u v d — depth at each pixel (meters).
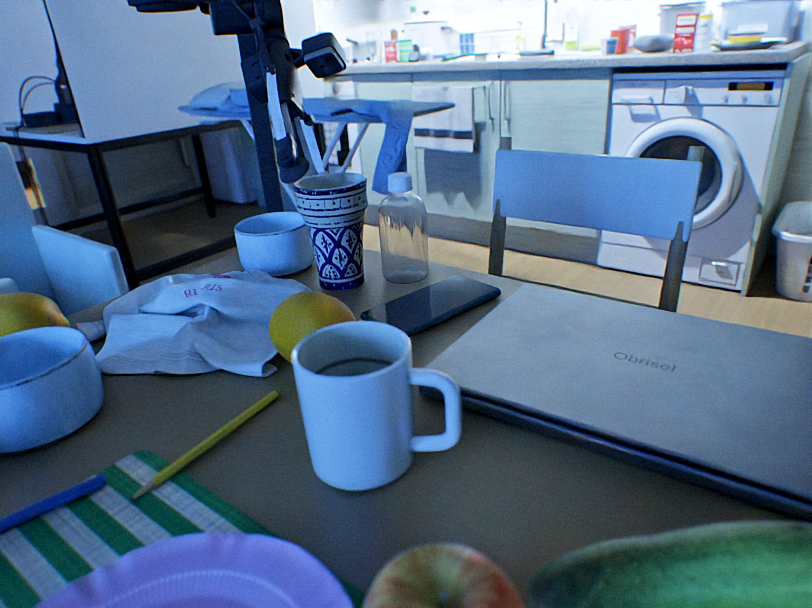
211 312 0.630
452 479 0.404
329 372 0.432
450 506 0.381
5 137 2.520
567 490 0.387
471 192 2.898
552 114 2.494
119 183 3.896
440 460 0.422
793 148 2.488
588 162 1.004
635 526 0.356
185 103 2.343
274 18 0.758
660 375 0.464
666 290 0.972
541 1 2.895
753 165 2.122
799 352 0.482
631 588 0.279
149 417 0.496
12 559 0.360
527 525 0.362
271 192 1.241
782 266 2.232
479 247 3.021
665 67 2.422
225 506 0.391
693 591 0.280
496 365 0.494
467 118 2.679
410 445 0.406
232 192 4.063
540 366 0.488
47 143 2.313
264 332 0.621
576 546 0.345
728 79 2.068
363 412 0.366
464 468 0.413
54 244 1.052
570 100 2.424
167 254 3.240
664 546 0.293
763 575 0.277
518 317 0.574
